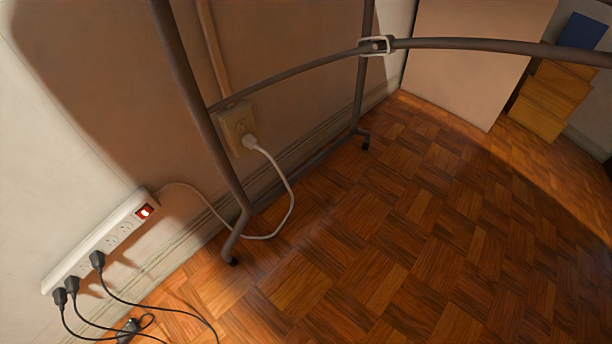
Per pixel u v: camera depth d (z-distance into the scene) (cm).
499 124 92.8
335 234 56.6
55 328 20.6
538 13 35.0
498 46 10.8
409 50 91.7
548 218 51.1
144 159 30.2
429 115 94.2
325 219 59.8
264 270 50.5
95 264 23.1
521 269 41.9
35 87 10.7
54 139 15.3
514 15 42.7
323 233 57.0
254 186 60.7
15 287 12.9
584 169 67.1
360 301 44.5
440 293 43.1
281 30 37.0
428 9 68.7
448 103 94.9
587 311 25.4
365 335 39.0
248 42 33.5
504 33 50.7
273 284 48.1
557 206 53.8
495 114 76.6
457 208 59.2
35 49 8.8
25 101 10.2
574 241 42.1
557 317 28.7
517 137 85.3
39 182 15.0
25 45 7.7
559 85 61.2
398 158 74.5
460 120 92.6
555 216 51.0
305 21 39.6
